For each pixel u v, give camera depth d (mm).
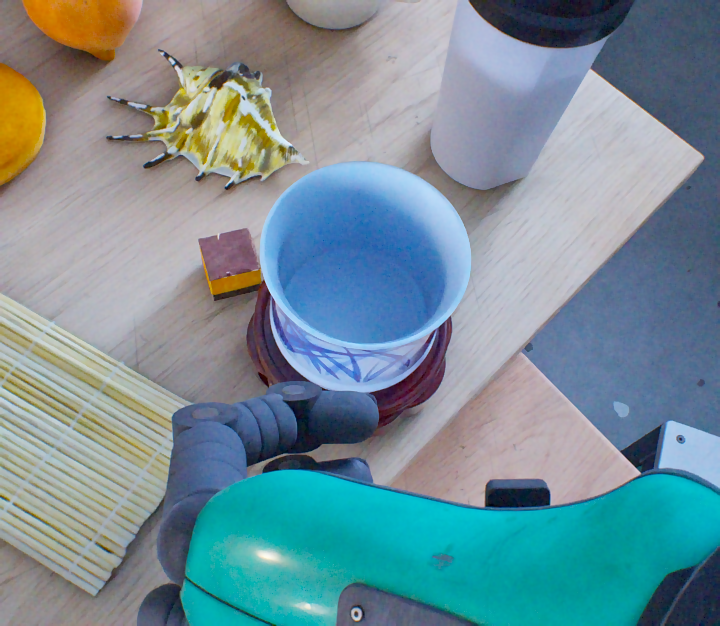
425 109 597
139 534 456
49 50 589
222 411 267
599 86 620
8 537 441
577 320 1365
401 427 495
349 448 487
